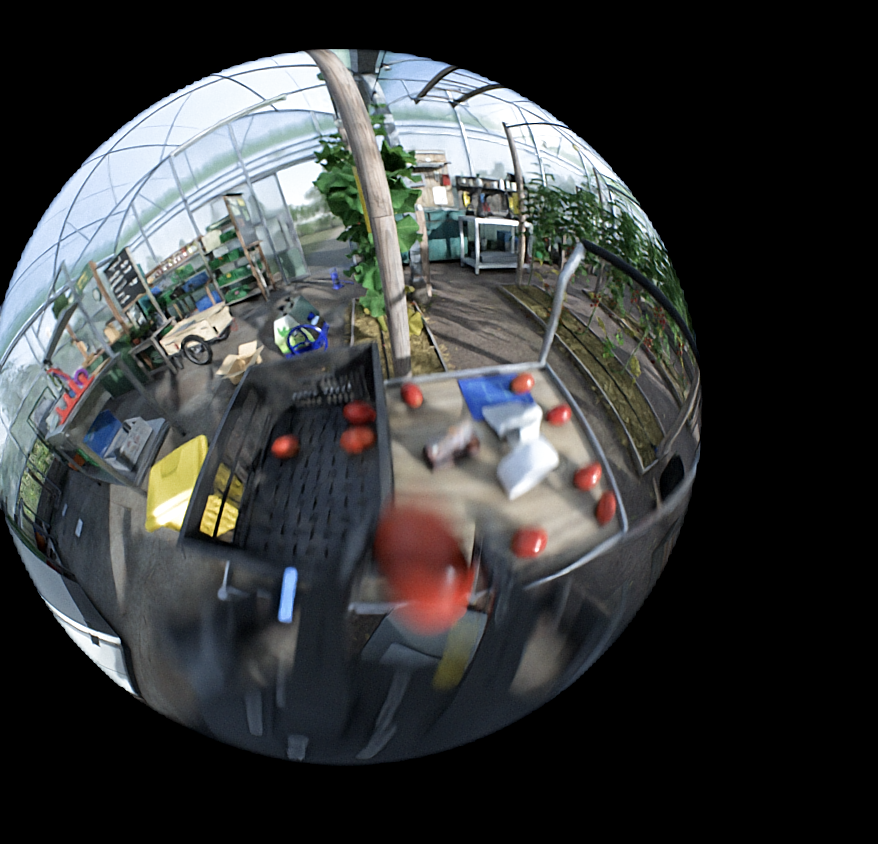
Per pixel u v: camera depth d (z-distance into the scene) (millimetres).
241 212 2597
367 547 96
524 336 1512
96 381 894
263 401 541
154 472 861
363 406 497
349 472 443
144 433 1454
